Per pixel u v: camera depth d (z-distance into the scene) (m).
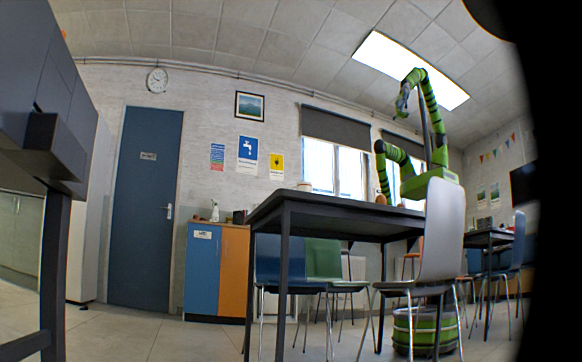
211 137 3.852
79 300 2.640
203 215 3.692
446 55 2.779
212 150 3.827
